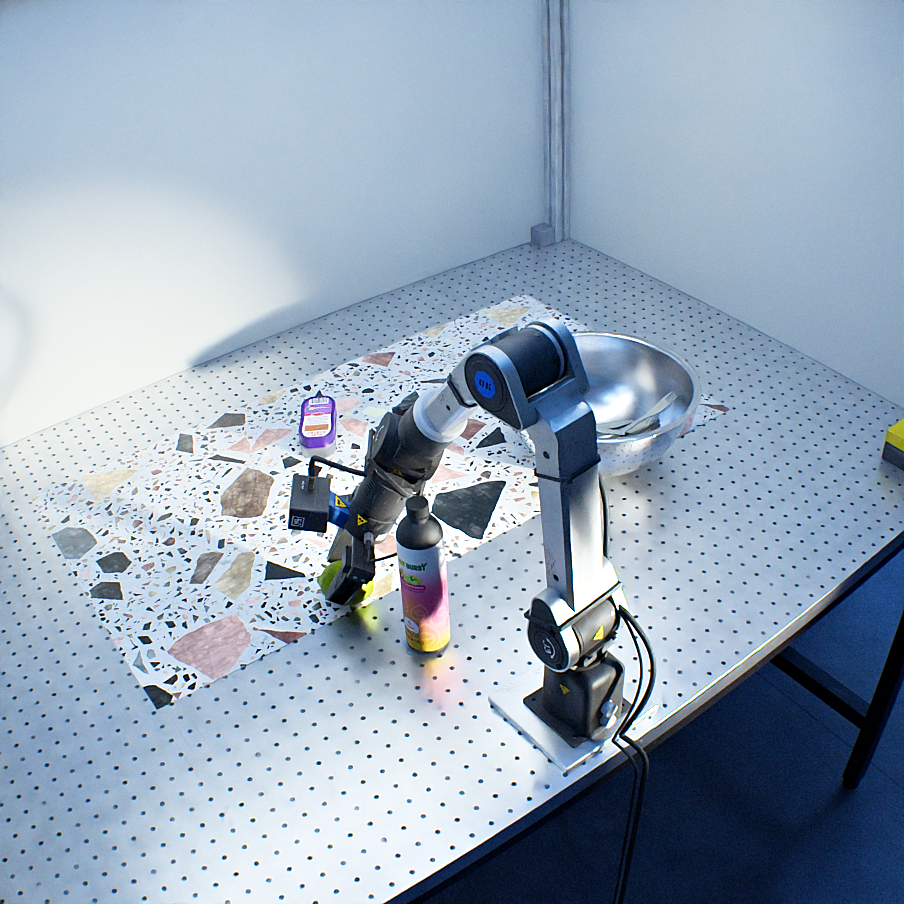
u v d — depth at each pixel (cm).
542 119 200.2
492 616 125.7
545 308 189.4
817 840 187.3
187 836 99.8
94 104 143.1
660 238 192.6
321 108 168.9
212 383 173.1
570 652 100.8
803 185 158.3
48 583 132.7
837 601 132.3
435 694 115.8
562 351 93.6
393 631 124.3
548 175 206.4
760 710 217.4
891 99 136.1
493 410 93.0
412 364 174.8
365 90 172.4
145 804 103.1
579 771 105.8
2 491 150.4
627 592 128.0
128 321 165.5
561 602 100.5
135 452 157.3
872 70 136.5
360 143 177.4
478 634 123.3
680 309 187.9
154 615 127.4
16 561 136.6
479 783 105.2
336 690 116.7
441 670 118.8
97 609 128.4
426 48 175.5
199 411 166.1
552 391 92.7
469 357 92.2
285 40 158.1
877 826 187.9
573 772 105.8
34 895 92.2
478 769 106.8
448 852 98.1
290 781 106.0
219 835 100.0
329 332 185.5
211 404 167.7
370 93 173.4
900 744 204.8
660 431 135.3
